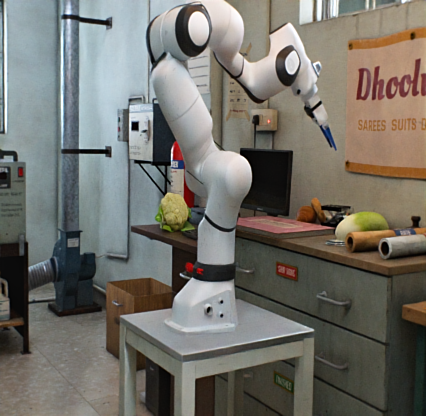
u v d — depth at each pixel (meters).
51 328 4.739
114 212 5.119
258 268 2.303
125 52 4.868
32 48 6.146
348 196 2.818
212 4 1.749
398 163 2.552
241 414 2.130
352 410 1.902
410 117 2.501
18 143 6.132
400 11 2.543
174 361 1.617
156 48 1.730
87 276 5.243
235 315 1.827
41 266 5.061
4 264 4.641
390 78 2.581
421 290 1.846
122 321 1.886
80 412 3.328
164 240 3.077
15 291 4.417
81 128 5.739
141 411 3.361
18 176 4.097
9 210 4.083
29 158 6.198
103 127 5.285
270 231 2.208
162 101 1.700
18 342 4.404
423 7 2.445
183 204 3.274
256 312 1.979
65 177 4.974
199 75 3.752
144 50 4.579
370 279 1.828
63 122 4.956
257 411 2.327
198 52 1.666
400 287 1.797
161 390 3.265
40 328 4.732
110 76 5.133
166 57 1.699
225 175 1.717
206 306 1.758
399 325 1.805
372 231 2.013
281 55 1.928
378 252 1.984
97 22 5.064
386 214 2.629
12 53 6.047
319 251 2.006
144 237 4.644
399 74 2.543
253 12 3.411
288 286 2.155
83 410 3.353
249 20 3.444
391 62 2.576
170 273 4.302
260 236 2.278
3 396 3.502
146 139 3.961
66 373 3.862
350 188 2.806
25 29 6.098
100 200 5.376
